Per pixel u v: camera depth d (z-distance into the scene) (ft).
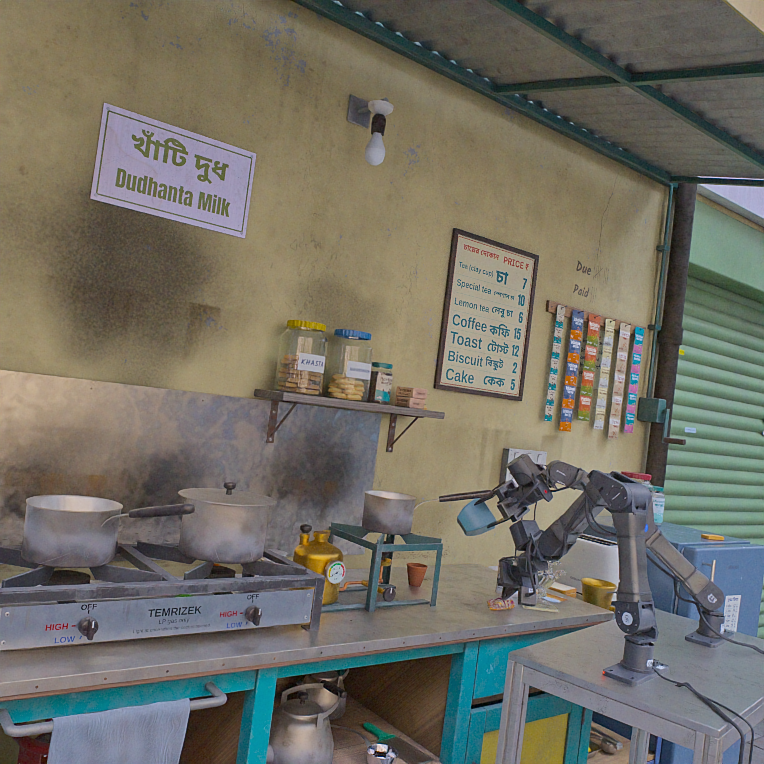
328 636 5.190
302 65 6.975
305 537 6.017
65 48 5.715
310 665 5.027
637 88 6.847
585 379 9.570
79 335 5.882
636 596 5.215
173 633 4.637
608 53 6.557
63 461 5.840
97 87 5.872
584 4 5.615
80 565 4.550
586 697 4.922
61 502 5.002
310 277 7.139
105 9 5.879
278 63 6.823
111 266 6.006
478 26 6.604
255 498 5.420
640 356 10.288
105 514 4.647
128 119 6.021
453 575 7.646
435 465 8.221
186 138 6.322
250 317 6.776
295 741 5.423
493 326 8.626
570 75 7.297
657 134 8.495
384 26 7.308
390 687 6.611
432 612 6.145
